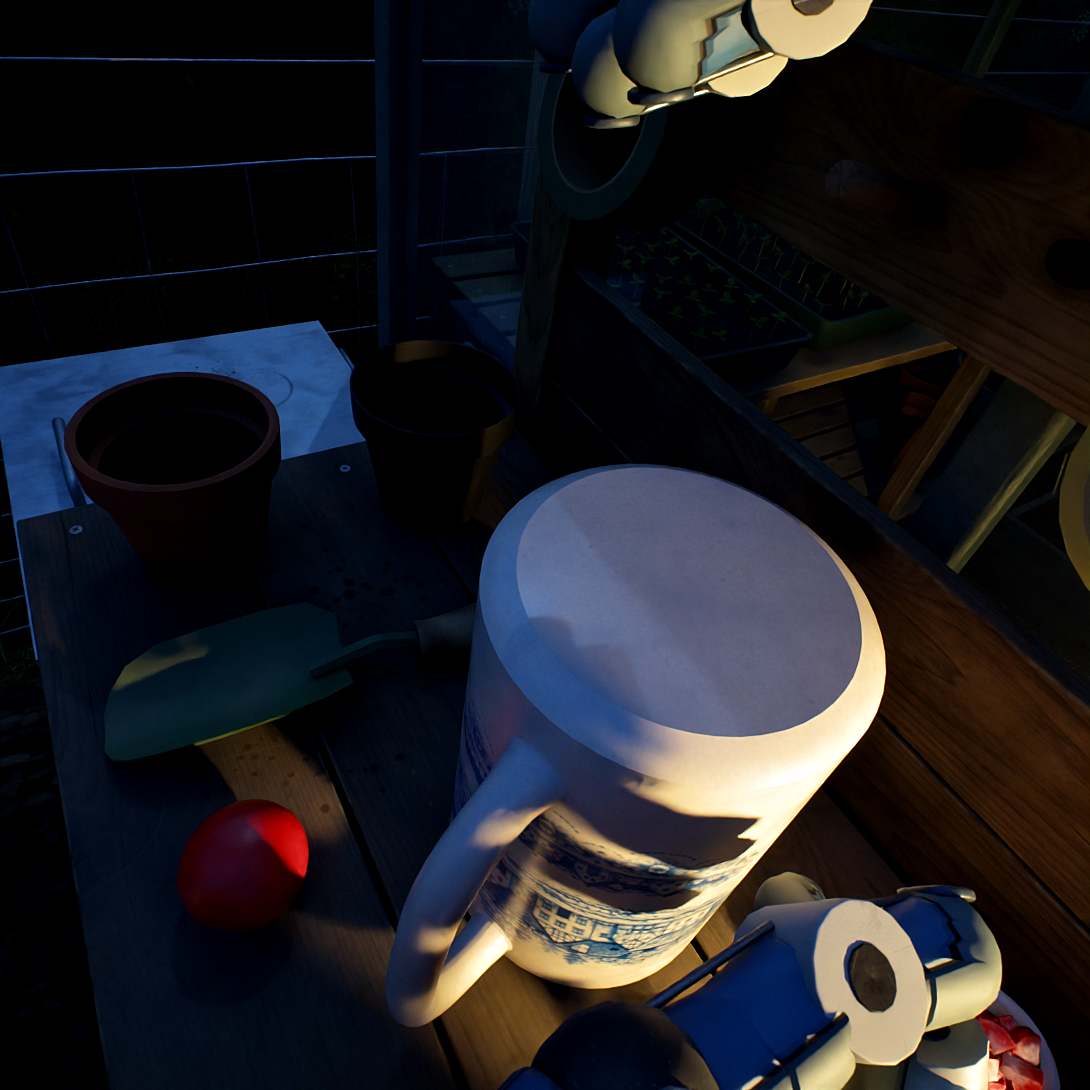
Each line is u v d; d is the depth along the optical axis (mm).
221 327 1896
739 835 248
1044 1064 332
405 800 420
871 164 337
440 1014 320
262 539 514
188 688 441
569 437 627
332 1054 332
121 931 353
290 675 455
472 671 284
